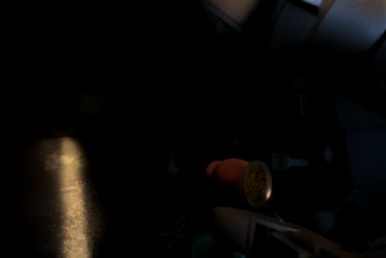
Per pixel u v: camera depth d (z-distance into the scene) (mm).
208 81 1576
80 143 301
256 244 127
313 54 122
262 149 579
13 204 251
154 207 364
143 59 1254
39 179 269
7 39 871
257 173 381
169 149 393
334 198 782
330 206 705
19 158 258
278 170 620
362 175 1676
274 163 595
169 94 1349
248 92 1875
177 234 388
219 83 1650
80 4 1060
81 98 1027
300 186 695
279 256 106
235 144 511
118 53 1162
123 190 334
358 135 1699
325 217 678
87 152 306
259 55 2037
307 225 702
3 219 245
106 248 311
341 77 118
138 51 1238
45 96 937
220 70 1670
